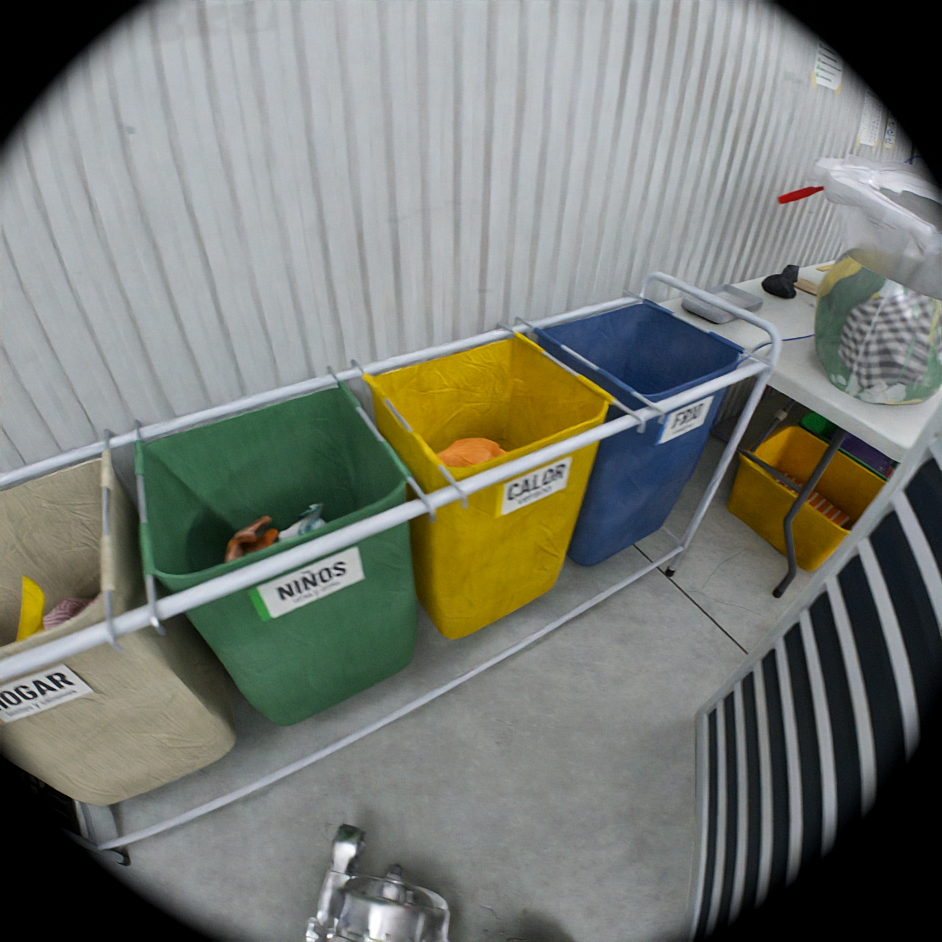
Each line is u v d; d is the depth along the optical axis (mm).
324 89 680
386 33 673
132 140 591
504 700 1215
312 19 613
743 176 1272
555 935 818
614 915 842
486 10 727
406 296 966
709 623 1378
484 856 943
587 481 987
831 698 652
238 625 667
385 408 849
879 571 618
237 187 701
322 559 682
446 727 1161
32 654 469
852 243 871
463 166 867
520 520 897
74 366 717
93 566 843
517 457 778
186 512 869
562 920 841
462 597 972
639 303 1271
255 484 938
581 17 801
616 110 964
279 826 975
